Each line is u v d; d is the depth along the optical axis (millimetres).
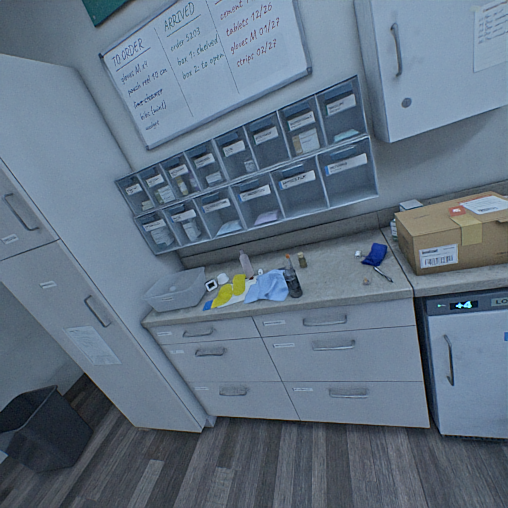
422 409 1023
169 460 1438
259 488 1172
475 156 968
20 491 1602
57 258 980
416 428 1162
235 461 1311
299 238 1298
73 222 1005
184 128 1179
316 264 1086
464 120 924
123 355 1214
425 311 819
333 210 1204
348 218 1188
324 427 1304
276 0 884
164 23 998
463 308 760
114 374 1333
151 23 1009
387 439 1164
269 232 1346
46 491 1539
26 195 875
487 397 904
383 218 1146
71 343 1284
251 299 1015
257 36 946
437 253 749
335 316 902
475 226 687
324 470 1146
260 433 1391
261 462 1264
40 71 1015
